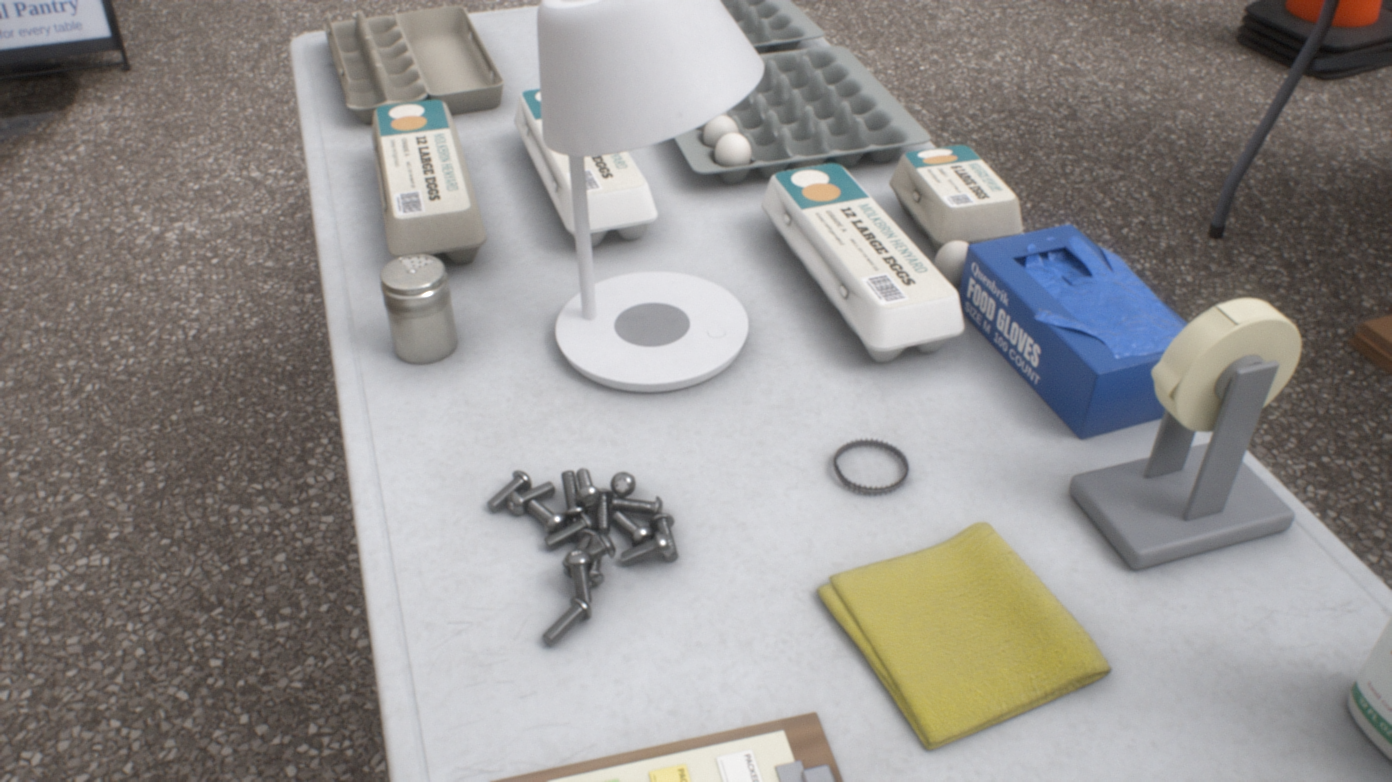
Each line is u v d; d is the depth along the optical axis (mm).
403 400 1098
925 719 810
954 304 1109
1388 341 2322
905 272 1138
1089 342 1042
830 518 978
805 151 1445
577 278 1257
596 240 1292
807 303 1221
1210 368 861
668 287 1214
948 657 852
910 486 1008
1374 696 794
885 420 1076
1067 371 1049
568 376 1126
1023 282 1116
